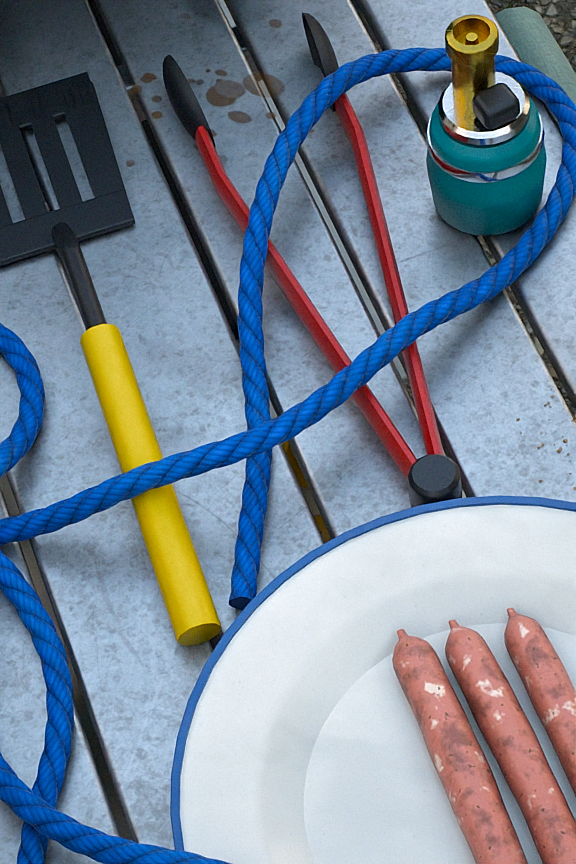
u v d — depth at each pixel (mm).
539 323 1030
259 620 937
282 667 927
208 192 1094
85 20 1167
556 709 900
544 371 1014
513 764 889
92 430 1024
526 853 884
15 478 1014
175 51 1147
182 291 1062
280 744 913
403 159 1091
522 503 952
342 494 990
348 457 1000
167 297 1061
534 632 920
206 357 1039
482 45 991
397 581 944
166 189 1098
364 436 1006
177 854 869
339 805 904
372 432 1006
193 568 954
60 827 889
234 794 898
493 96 1003
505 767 892
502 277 1030
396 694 929
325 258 1063
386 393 1017
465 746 893
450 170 1027
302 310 1026
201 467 960
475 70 1001
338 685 931
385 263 1033
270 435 965
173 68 1108
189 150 1110
